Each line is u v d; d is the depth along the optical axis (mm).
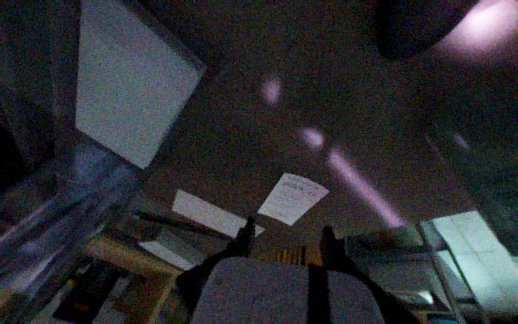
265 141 199
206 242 440
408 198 209
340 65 136
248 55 145
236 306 98
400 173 189
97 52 145
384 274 1069
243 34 136
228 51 146
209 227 378
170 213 374
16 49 185
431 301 1041
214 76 162
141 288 834
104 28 131
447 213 212
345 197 230
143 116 179
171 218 389
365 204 231
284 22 126
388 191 208
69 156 309
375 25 117
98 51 144
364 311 99
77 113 198
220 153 226
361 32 121
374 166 190
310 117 169
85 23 132
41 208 511
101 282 828
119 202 392
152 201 355
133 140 207
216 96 175
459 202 197
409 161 177
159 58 137
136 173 299
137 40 132
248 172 238
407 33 99
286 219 291
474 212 1322
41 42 201
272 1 120
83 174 341
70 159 315
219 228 367
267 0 120
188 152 237
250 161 224
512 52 112
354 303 101
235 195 280
